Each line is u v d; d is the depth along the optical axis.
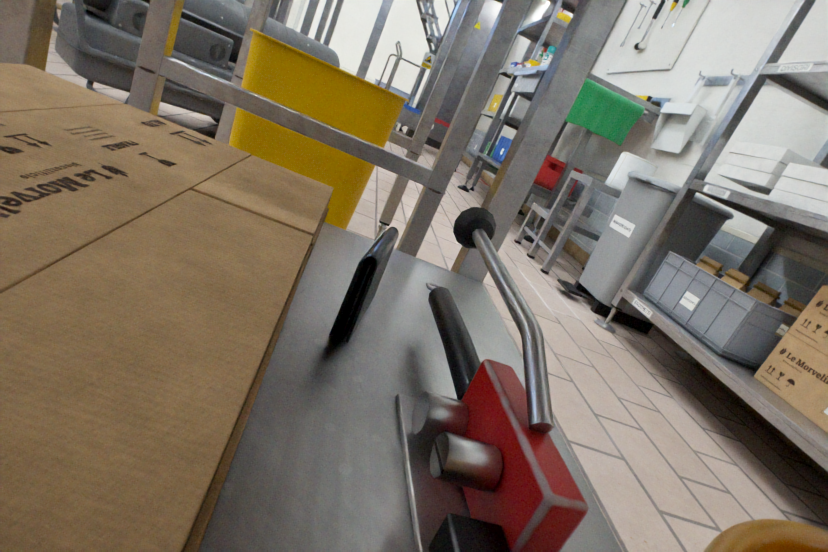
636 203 1.820
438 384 0.373
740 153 1.440
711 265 1.520
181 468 0.147
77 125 0.396
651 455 0.973
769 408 1.057
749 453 1.202
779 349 1.189
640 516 0.766
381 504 0.242
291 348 0.335
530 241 2.765
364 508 0.236
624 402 1.169
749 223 1.792
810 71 1.272
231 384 0.190
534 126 0.611
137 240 0.263
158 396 0.169
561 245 2.110
